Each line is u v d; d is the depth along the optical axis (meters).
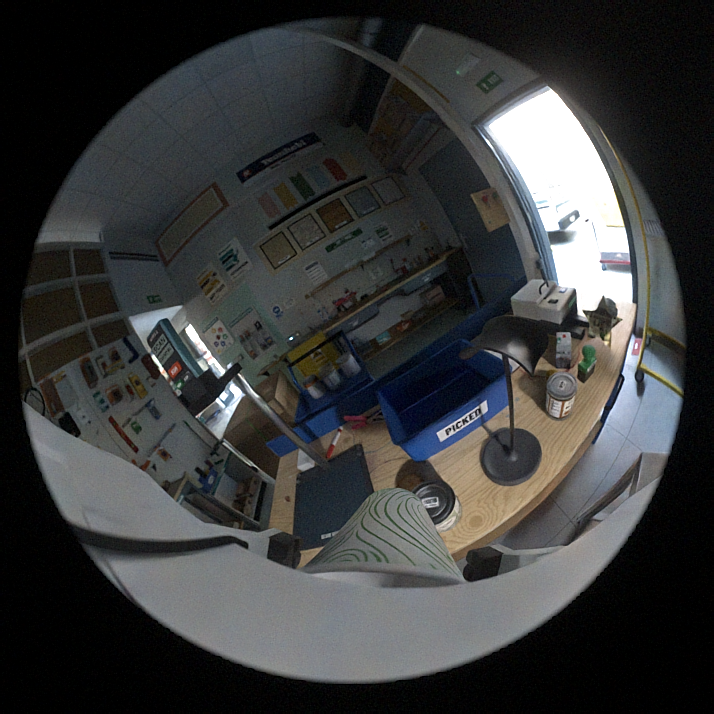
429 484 0.285
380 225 2.640
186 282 2.453
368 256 2.560
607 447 0.353
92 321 0.802
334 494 0.439
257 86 0.678
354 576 0.069
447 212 1.877
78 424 0.392
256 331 2.845
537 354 0.155
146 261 1.857
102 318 0.952
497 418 0.377
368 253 2.756
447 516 0.215
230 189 2.113
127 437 0.839
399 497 0.106
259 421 1.506
